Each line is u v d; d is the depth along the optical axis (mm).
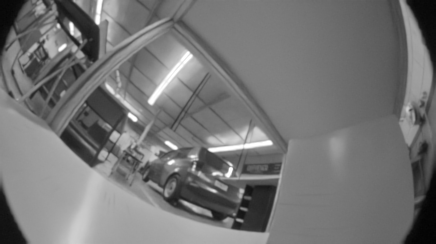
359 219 86
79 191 86
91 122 4498
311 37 355
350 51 298
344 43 293
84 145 1723
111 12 3127
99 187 151
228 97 4474
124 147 9832
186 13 459
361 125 169
